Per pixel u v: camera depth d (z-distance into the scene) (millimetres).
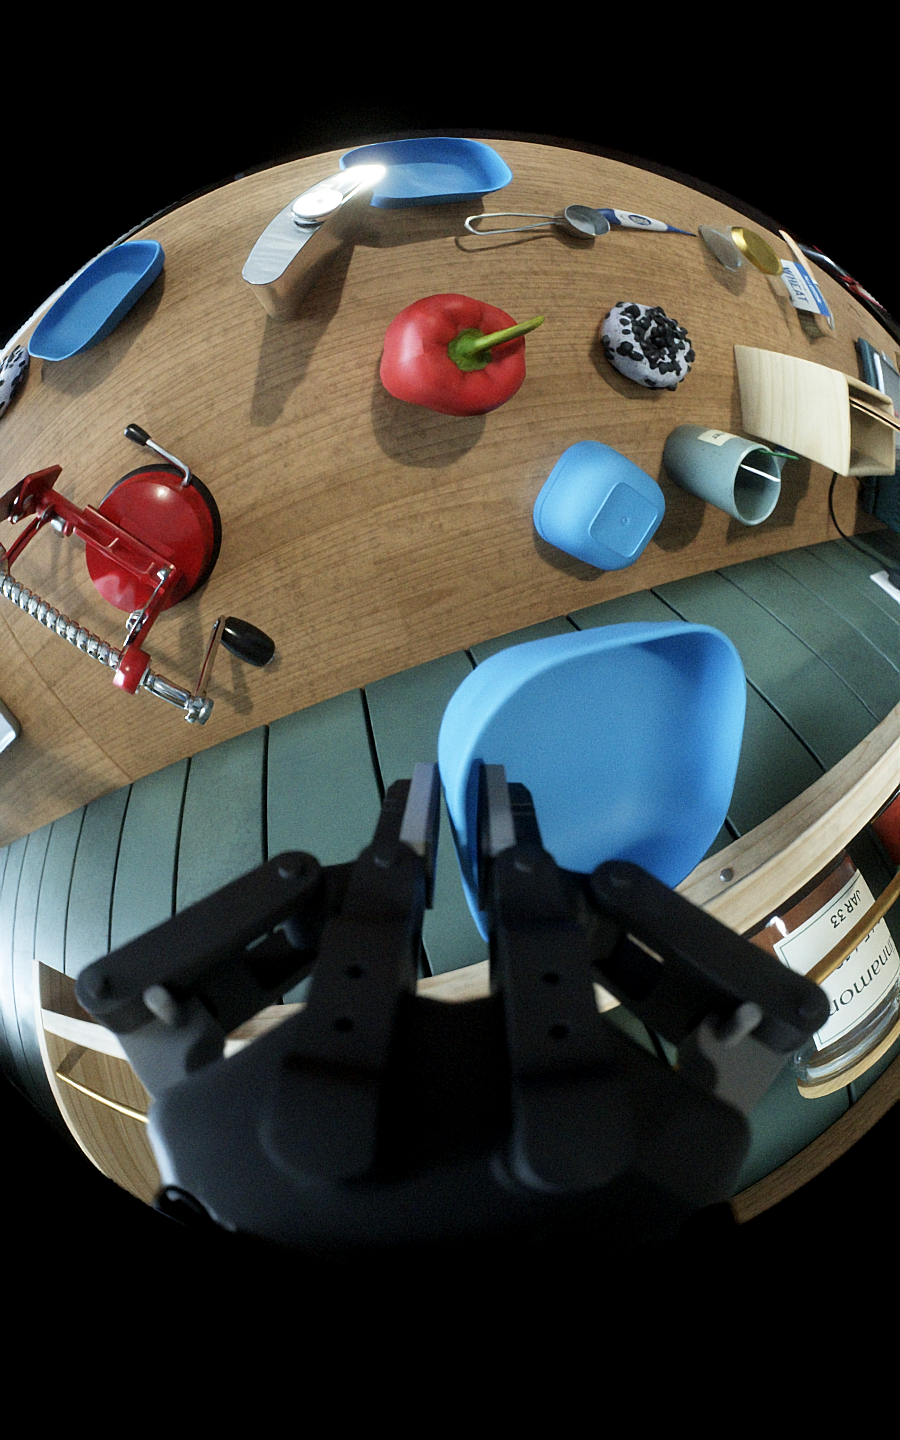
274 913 63
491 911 81
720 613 336
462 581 330
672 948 56
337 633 328
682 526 342
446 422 238
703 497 274
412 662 370
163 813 312
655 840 151
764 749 236
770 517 356
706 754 134
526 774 143
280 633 312
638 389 240
